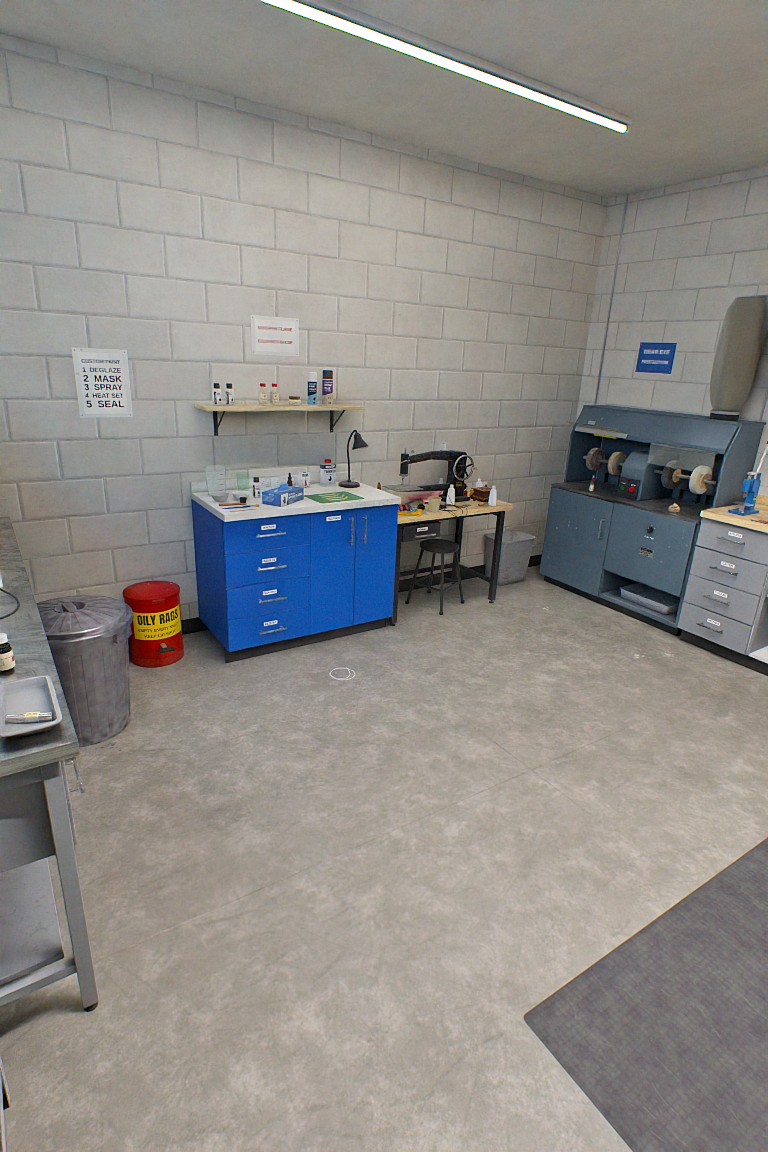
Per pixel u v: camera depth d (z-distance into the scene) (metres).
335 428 4.014
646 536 4.221
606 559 4.525
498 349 4.544
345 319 3.819
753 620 3.667
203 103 3.060
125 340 3.195
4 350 2.930
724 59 2.509
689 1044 1.662
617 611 4.584
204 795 2.500
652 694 3.445
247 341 3.535
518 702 3.296
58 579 3.376
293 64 2.743
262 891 2.072
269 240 3.430
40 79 2.701
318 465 4.029
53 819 1.446
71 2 2.327
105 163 2.919
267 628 3.548
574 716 3.192
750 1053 1.647
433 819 2.432
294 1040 1.629
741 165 3.785
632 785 2.688
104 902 2.002
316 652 3.733
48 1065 1.546
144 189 3.036
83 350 3.104
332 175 3.508
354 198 3.617
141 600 3.319
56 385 3.089
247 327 3.511
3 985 1.731
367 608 3.905
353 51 2.597
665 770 2.799
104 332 3.132
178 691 3.240
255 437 3.737
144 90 2.915
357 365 3.960
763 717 3.270
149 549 3.597
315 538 3.537
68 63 2.736
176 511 3.614
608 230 4.710
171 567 3.702
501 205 4.177
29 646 1.806
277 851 2.240
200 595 3.781
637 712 3.258
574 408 5.176
